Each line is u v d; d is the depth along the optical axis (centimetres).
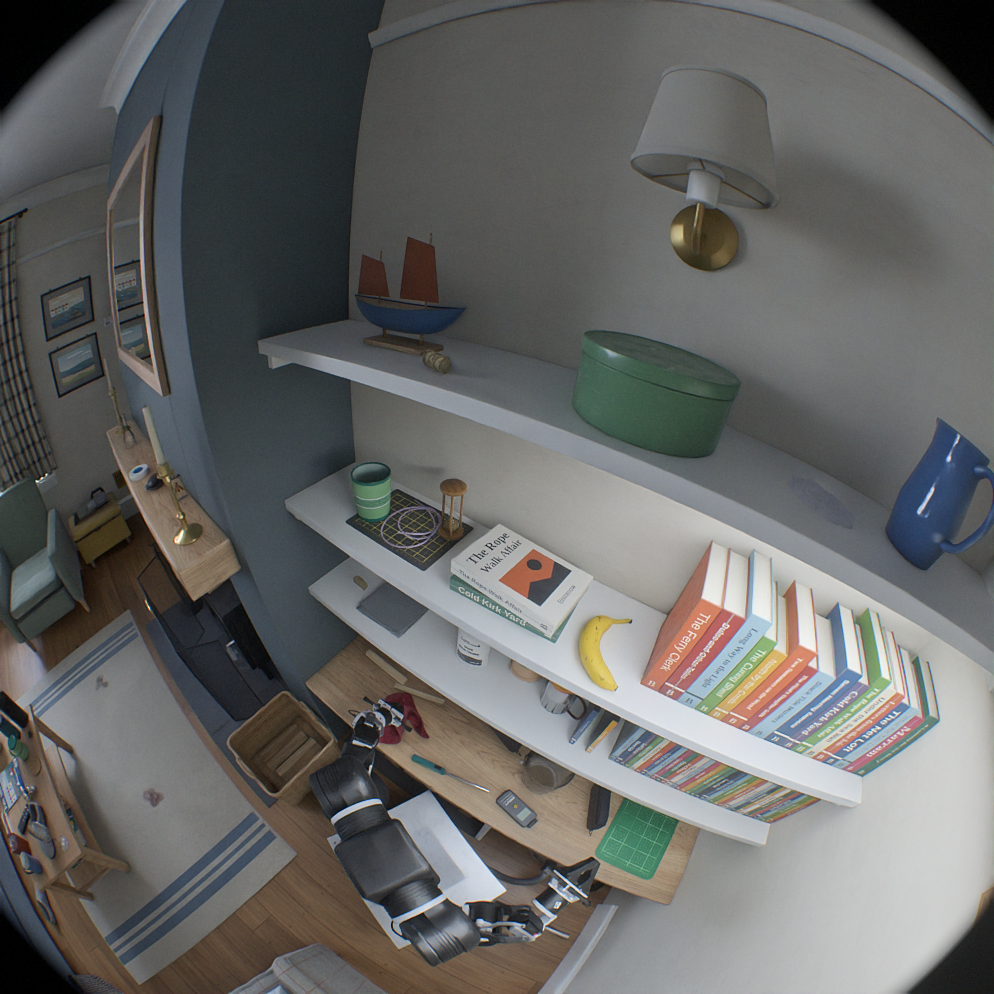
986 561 27.3
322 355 56.0
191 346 52.9
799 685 42.2
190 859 86.8
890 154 14.8
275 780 133.1
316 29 27.4
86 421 187.6
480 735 116.1
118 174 53.7
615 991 45.8
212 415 63.1
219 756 134.4
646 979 42.9
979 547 28.2
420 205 59.1
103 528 198.7
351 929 86.0
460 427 80.3
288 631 106.3
